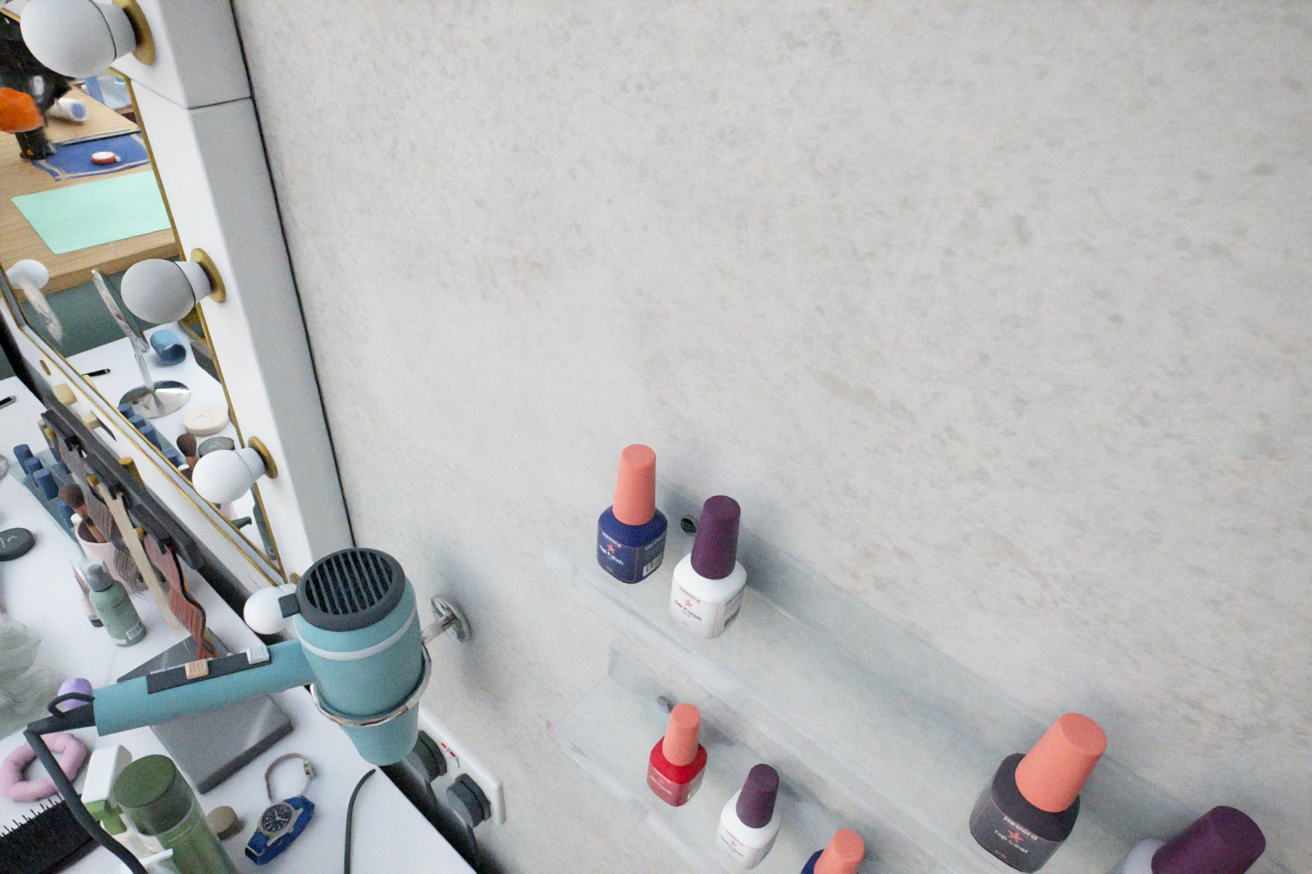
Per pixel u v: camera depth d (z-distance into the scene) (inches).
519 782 31.04
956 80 9.57
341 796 38.50
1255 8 7.58
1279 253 8.29
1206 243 8.66
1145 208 8.89
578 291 15.80
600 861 29.10
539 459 19.54
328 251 21.89
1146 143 8.61
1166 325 9.27
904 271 11.10
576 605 21.63
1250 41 7.70
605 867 29.04
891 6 9.68
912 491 12.67
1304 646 9.85
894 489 12.89
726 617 14.95
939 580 13.11
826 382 12.82
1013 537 11.85
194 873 31.84
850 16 10.04
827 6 10.18
